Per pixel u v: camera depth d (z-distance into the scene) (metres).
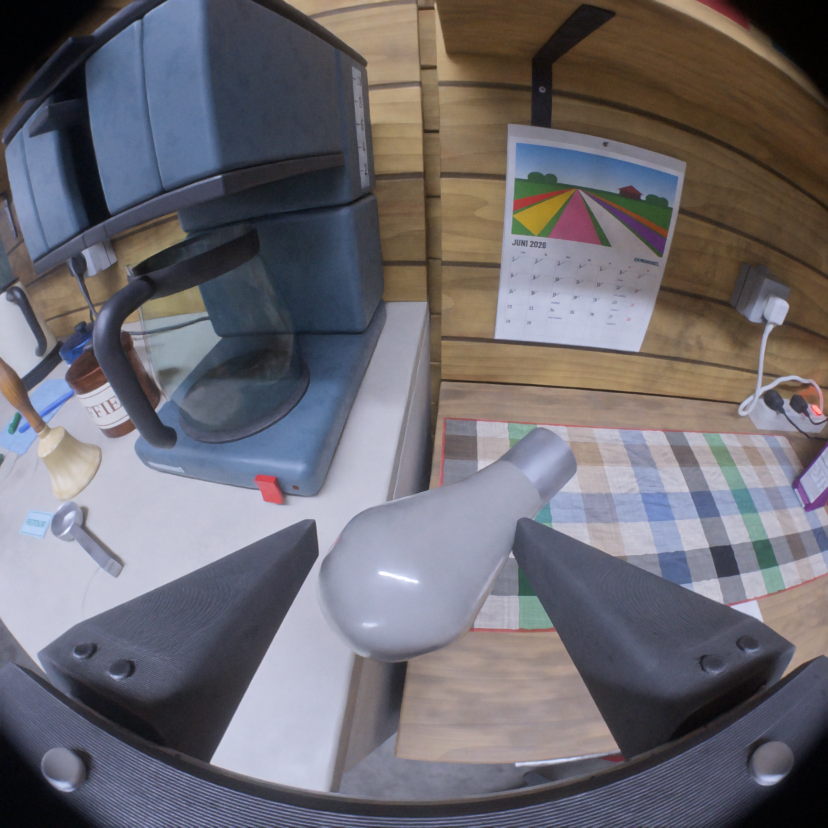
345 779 0.579
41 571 0.172
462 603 0.090
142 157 0.088
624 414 0.497
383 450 0.280
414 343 0.399
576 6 0.096
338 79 0.176
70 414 0.340
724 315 0.398
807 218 0.232
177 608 0.050
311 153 0.166
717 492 0.369
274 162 0.136
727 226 0.306
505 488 0.114
